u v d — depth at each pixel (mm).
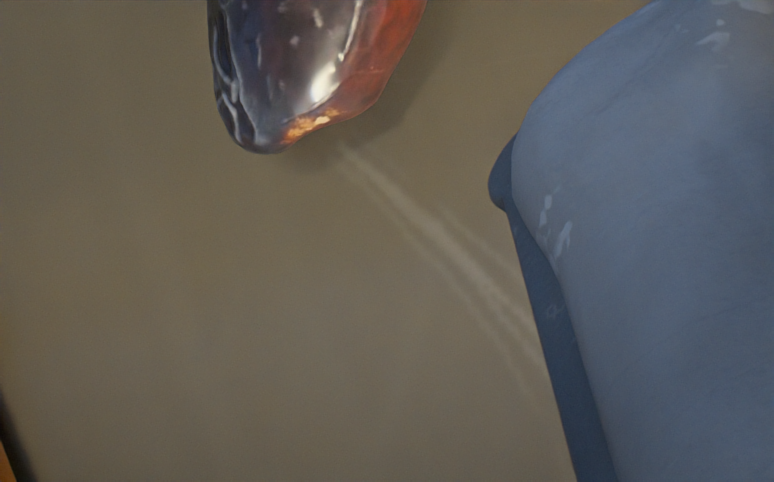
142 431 163
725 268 59
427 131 153
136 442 163
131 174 165
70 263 167
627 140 68
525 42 150
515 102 150
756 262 59
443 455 151
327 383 156
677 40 70
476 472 150
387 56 147
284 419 158
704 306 58
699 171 65
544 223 70
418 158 154
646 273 62
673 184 65
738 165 64
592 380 62
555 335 66
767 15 70
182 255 162
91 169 166
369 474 154
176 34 164
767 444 52
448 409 151
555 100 74
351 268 156
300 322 157
